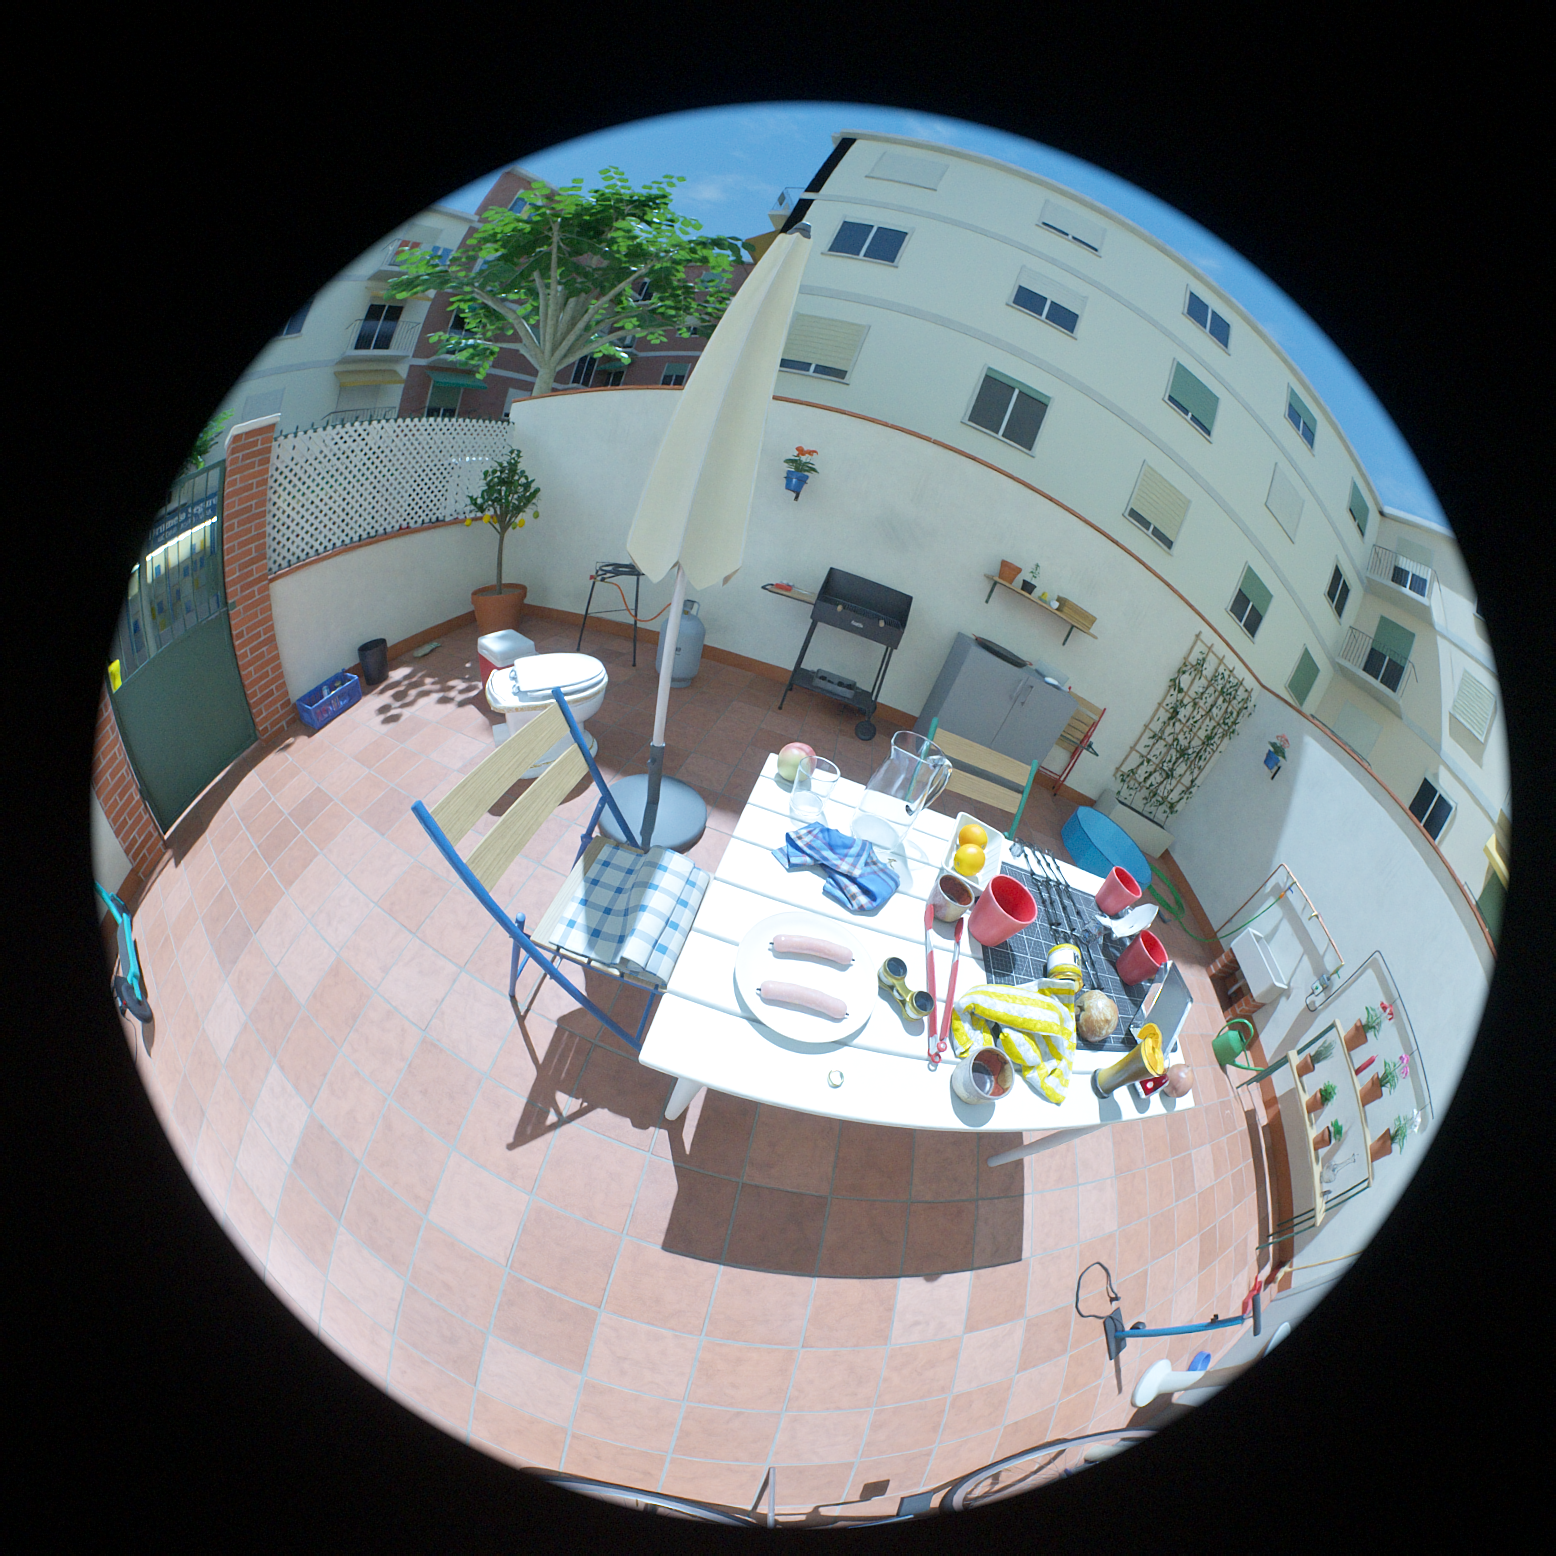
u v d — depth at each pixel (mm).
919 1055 480
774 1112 944
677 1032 422
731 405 671
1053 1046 482
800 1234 680
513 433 1883
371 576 1396
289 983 507
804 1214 728
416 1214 336
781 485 2207
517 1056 815
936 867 796
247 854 598
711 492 827
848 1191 800
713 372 614
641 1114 834
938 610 2580
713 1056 413
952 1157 918
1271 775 1910
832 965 550
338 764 1166
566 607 2933
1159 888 2646
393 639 1859
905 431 1825
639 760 1912
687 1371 282
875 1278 592
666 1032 418
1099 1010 535
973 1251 662
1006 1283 556
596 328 2217
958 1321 462
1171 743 2683
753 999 470
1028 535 2099
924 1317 484
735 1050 427
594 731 1979
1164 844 2979
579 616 2970
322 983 600
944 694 2583
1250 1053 1388
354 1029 588
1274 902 1638
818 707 2957
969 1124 408
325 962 648
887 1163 882
